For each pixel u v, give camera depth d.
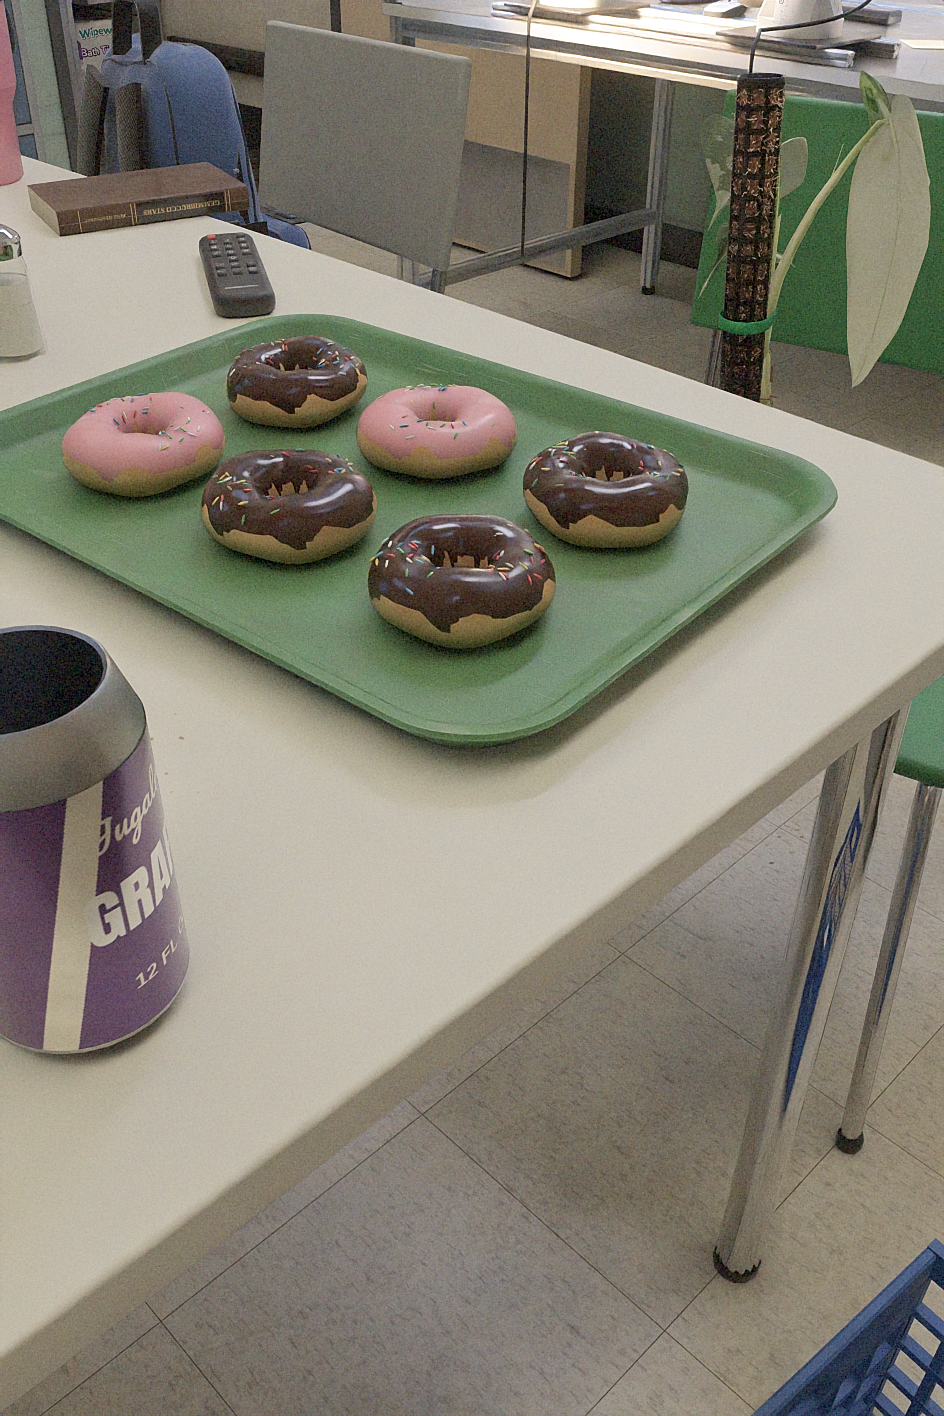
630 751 0.505
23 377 0.827
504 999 0.415
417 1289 1.084
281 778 0.490
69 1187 0.345
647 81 3.292
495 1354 1.038
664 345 2.948
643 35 1.989
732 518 0.659
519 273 3.389
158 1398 1.006
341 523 0.605
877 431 2.555
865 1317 0.780
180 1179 0.348
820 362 2.866
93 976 0.357
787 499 0.671
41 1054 0.382
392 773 0.493
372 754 0.503
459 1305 1.072
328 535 0.602
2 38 1.177
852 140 1.164
